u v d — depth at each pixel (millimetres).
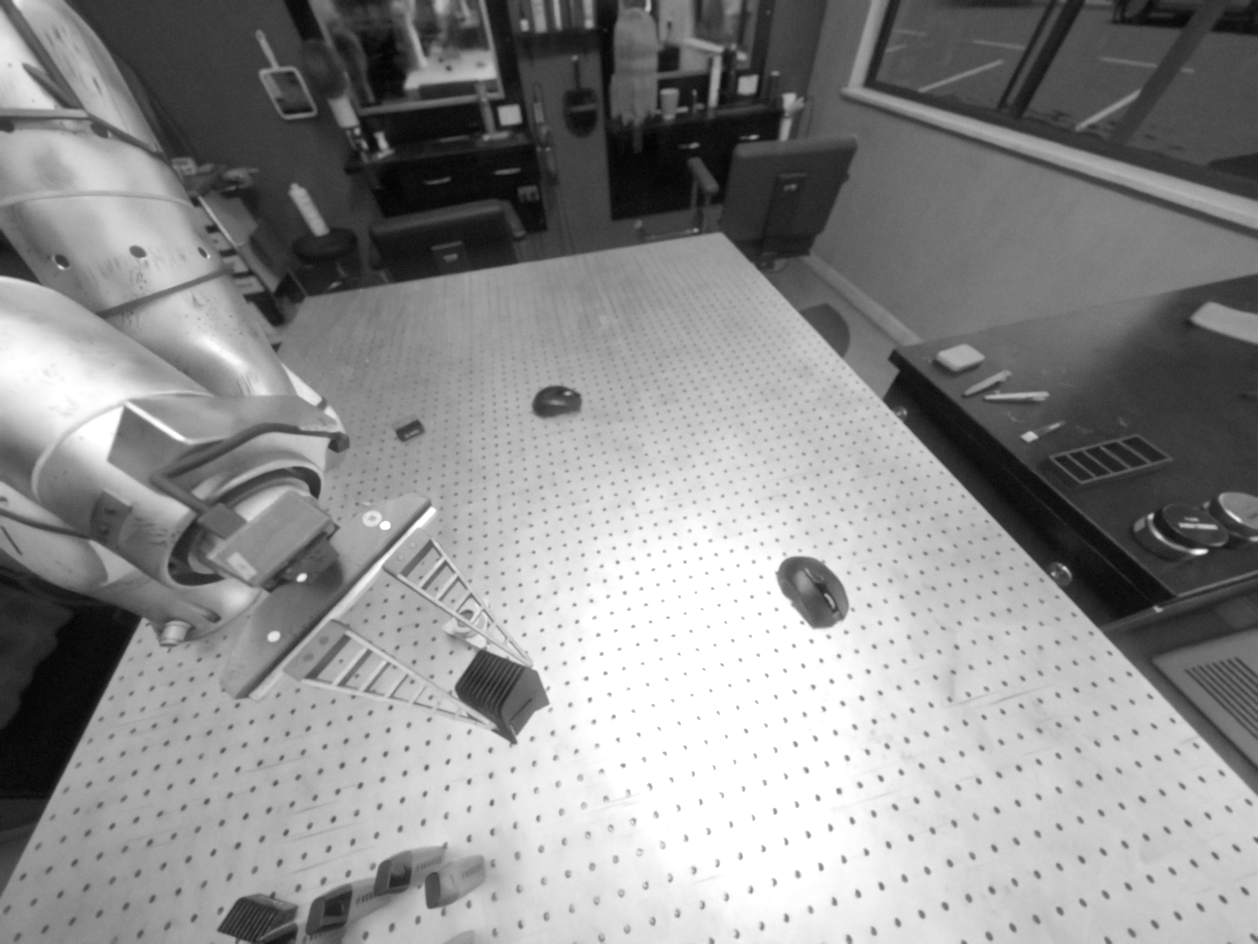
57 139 253
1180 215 1243
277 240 2349
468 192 2548
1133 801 425
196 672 557
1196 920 373
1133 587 609
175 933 403
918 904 388
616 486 714
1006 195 1669
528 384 901
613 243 3004
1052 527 698
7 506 241
